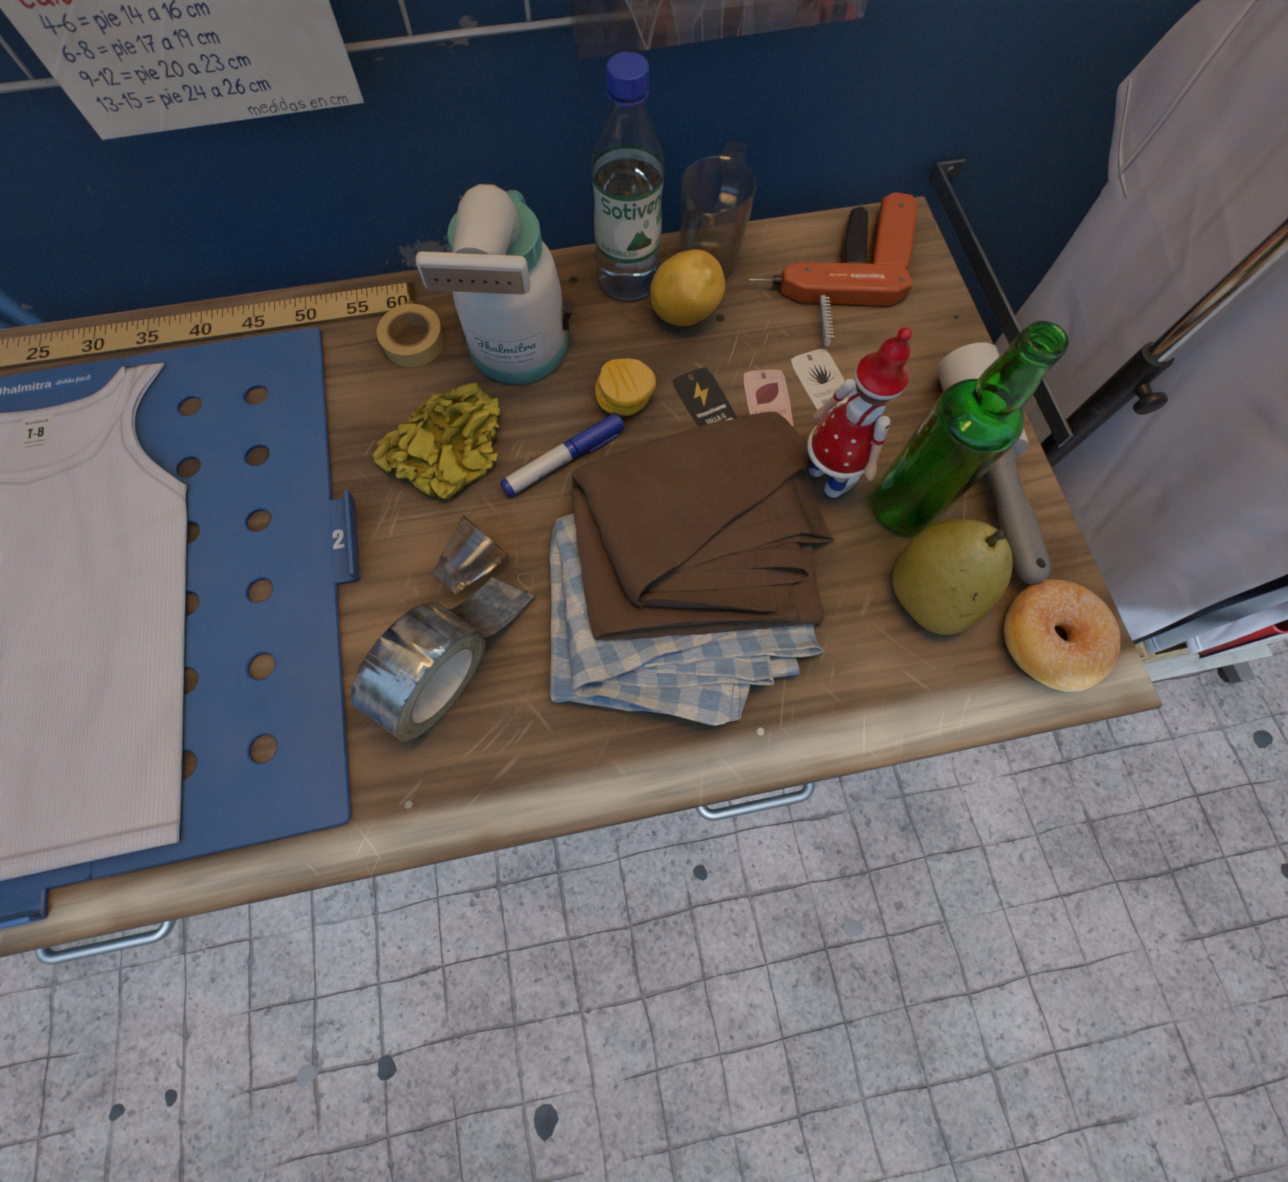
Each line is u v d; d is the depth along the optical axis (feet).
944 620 1.769
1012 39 2.353
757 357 2.214
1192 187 1.988
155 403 2.102
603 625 1.748
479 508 2.009
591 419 2.122
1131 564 2.396
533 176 2.466
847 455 1.780
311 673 1.813
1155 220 2.115
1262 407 1.885
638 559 1.772
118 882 1.644
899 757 1.774
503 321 1.903
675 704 1.739
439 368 2.182
